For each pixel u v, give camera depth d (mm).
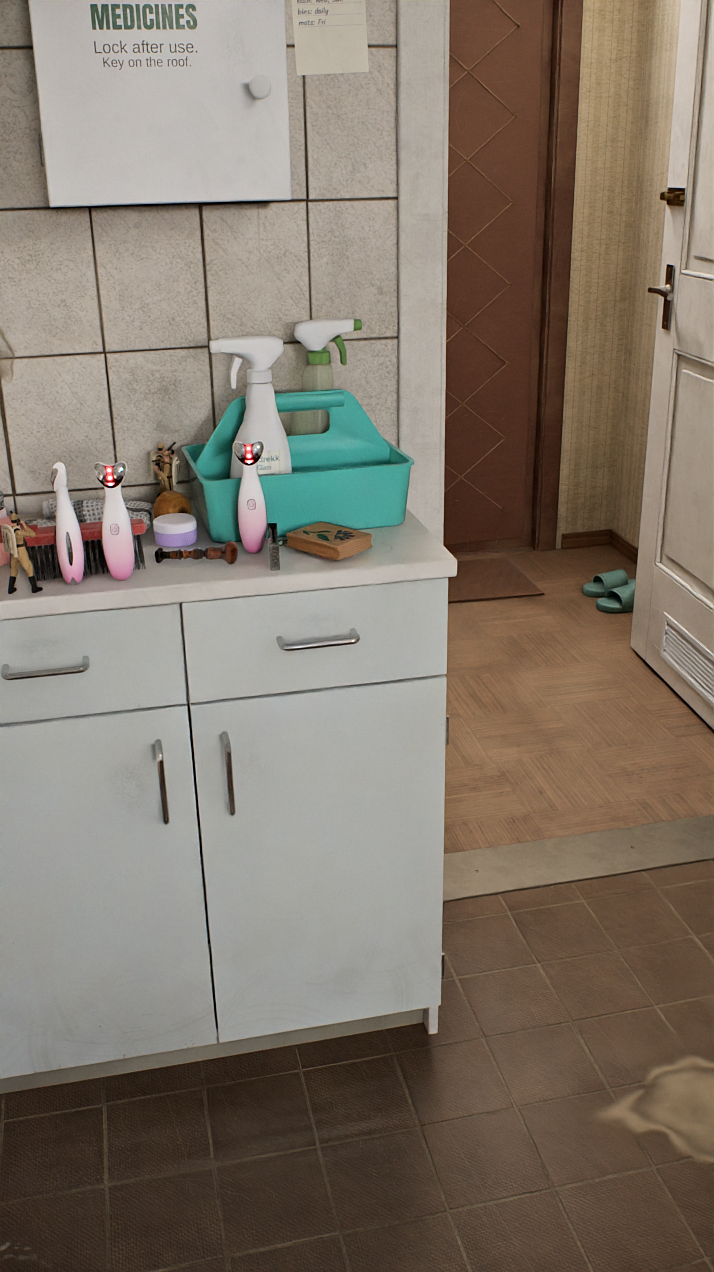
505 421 3905
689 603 2844
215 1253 1467
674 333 2798
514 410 3897
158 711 1487
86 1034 1662
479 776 2607
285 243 1655
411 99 1603
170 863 1581
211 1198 1548
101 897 1577
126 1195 1554
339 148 1621
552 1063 1773
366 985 1744
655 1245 1465
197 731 1511
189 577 1439
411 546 1539
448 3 1573
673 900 2157
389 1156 1611
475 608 3578
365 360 1749
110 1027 1667
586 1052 1795
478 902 2165
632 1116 1666
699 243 2638
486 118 3502
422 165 1641
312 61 1567
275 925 1662
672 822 2403
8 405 1656
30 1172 1591
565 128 3528
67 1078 1745
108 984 1636
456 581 3789
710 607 2732
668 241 2783
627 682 3057
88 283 1616
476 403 3855
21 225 1566
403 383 1761
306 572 1449
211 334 1682
